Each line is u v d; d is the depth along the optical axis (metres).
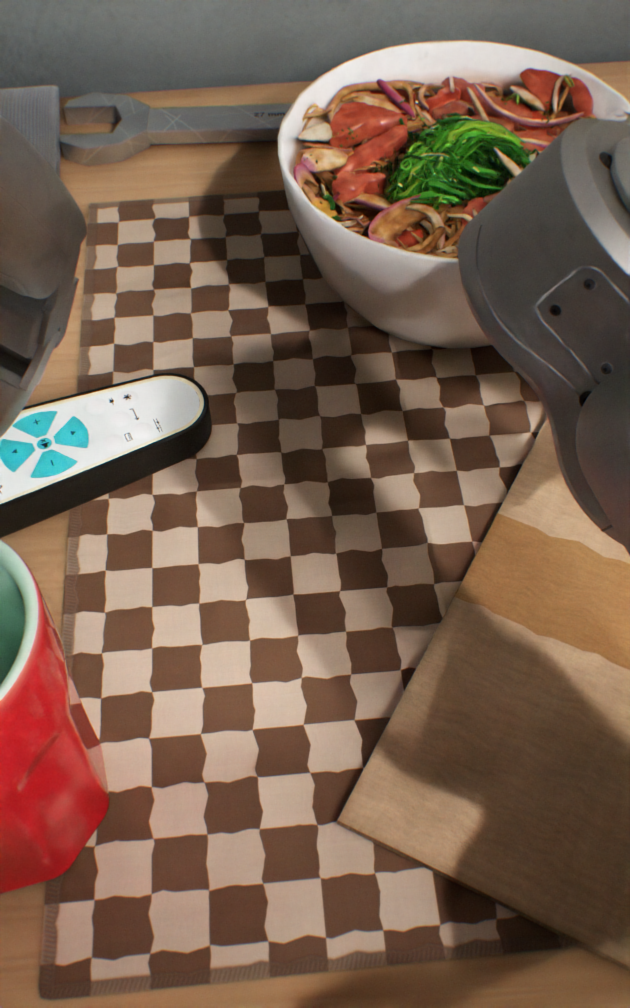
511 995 0.351
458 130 0.495
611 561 0.447
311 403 0.509
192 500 0.475
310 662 0.425
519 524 0.459
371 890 0.371
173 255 0.576
